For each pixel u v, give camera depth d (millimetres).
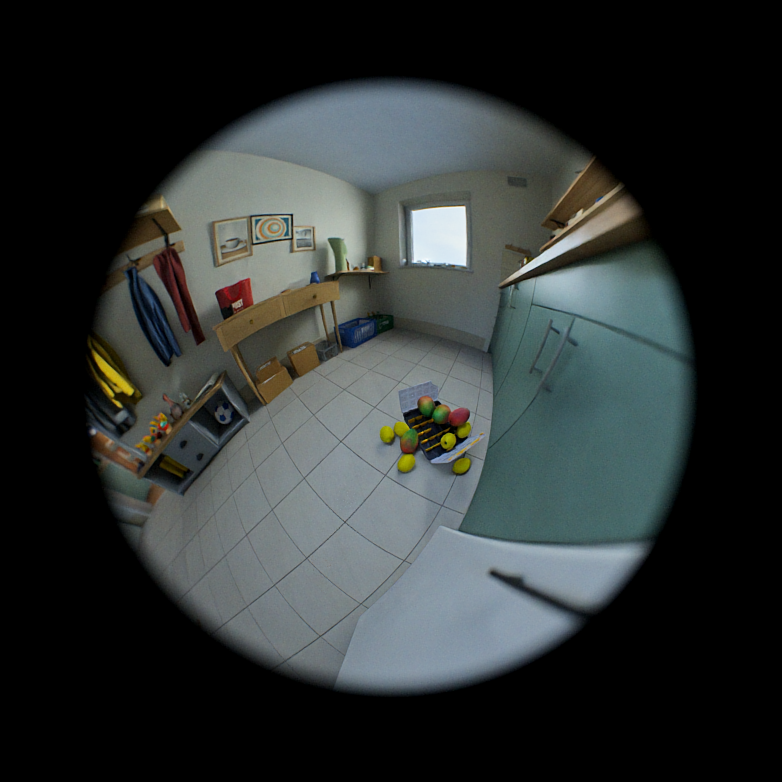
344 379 1090
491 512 174
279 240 444
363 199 619
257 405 852
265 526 215
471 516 237
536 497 84
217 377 459
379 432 723
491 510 180
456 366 1204
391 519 379
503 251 601
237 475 356
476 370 1155
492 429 499
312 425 747
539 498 76
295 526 282
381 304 2018
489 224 457
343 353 1456
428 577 91
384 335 1826
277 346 1036
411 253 1343
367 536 313
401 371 1150
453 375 1096
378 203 739
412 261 1444
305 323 1217
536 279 203
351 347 1548
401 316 1963
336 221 701
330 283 917
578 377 77
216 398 514
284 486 427
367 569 184
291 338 1146
